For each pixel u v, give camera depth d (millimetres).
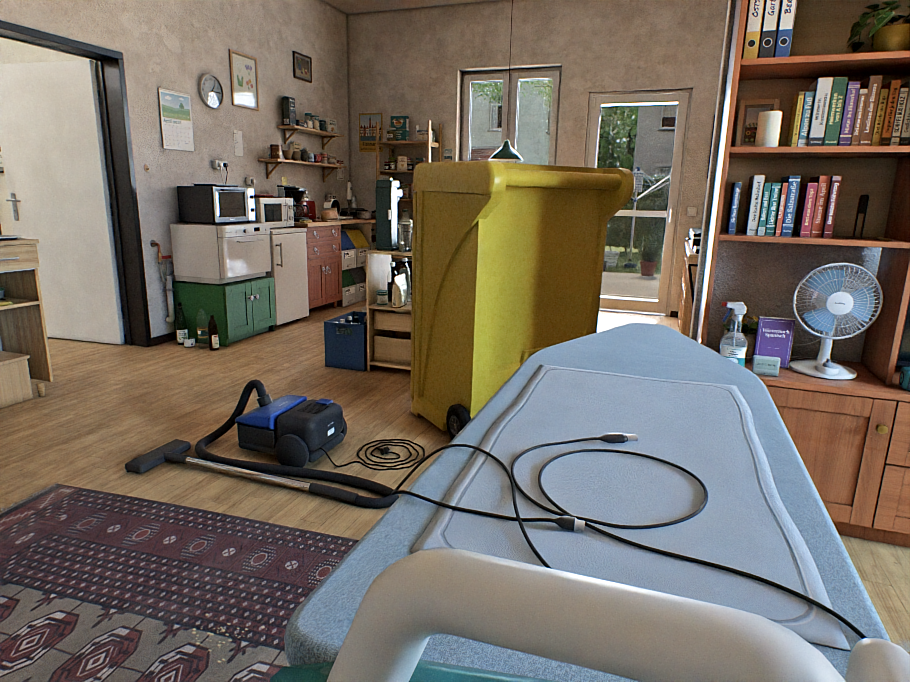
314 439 2472
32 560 1846
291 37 5605
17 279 3220
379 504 2190
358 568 437
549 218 2692
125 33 3957
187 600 1682
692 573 437
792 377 2052
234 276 4422
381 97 6524
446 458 622
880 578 1859
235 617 1619
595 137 5877
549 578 219
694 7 5317
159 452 2542
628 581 426
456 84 6206
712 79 5385
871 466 1973
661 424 727
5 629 1556
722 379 918
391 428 2960
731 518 514
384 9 6253
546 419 734
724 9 5241
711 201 2346
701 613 201
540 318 2800
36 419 2975
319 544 1963
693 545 474
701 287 2425
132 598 1685
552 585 216
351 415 3121
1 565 1818
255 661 1469
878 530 2051
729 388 870
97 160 4103
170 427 2912
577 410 768
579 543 473
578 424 721
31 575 1774
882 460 1958
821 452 2024
